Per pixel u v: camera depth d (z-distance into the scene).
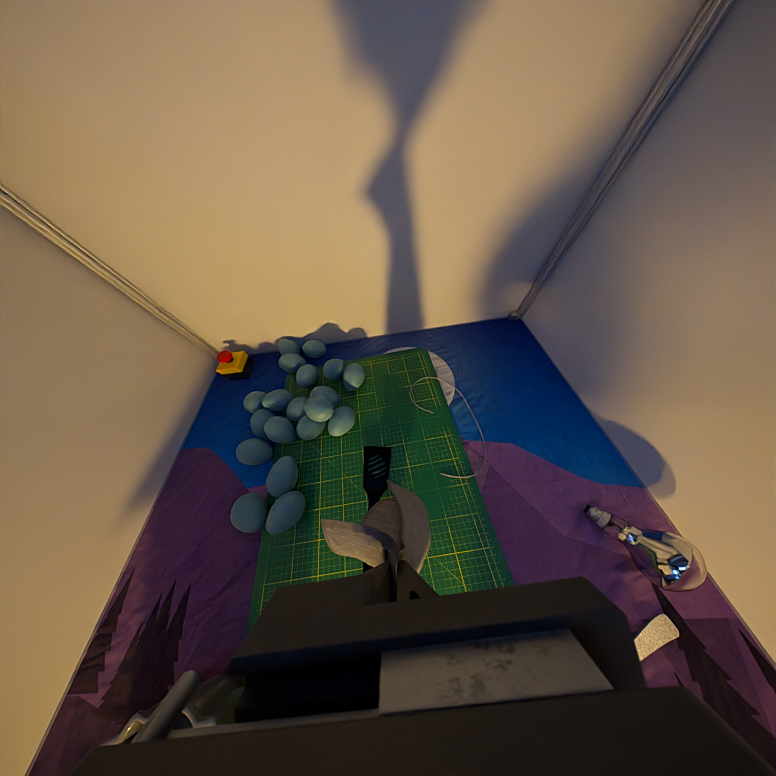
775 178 0.200
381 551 0.093
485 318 0.598
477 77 0.244
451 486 0.373
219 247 0.377
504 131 0.284
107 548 0.351
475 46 0.227
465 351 0.547
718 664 0.241
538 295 0.516
